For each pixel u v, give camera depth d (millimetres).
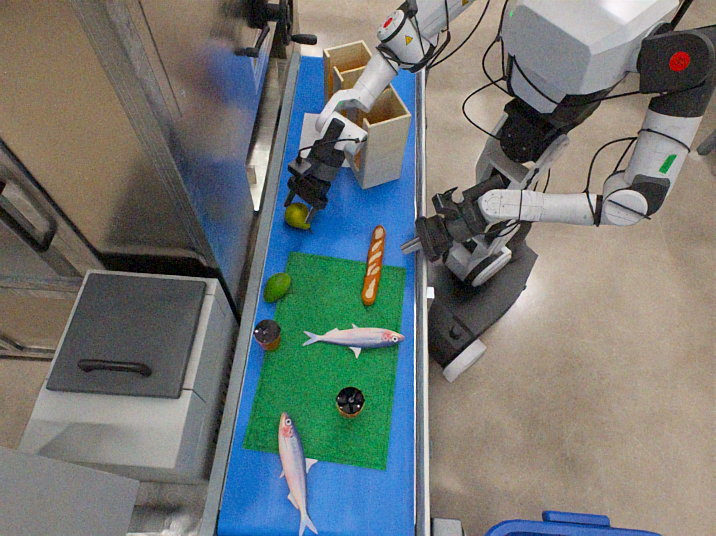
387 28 1100
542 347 2029
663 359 2027
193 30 764
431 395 1911
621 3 862
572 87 958
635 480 1792
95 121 678
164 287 998
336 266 1278
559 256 2252
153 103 643
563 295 2153
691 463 1830
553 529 1115
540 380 1959
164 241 959
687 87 828
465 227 1132
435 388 1925
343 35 2966
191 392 917
